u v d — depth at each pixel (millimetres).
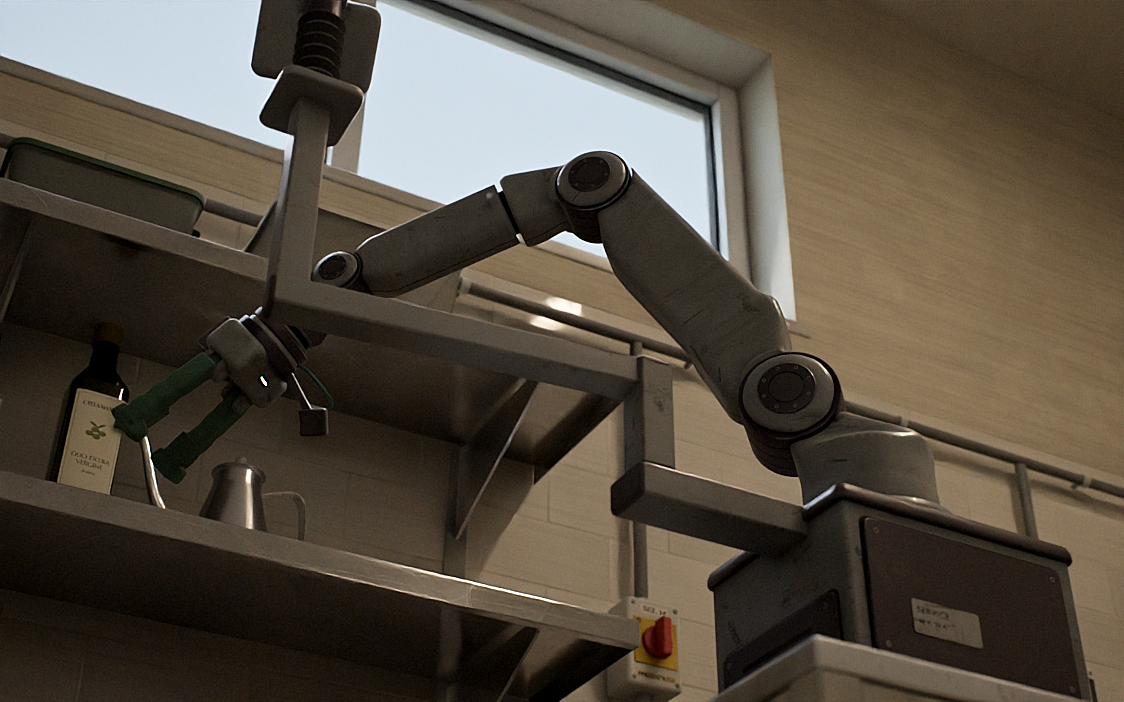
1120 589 2782
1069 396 2995
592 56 3046
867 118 3142
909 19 3374
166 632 1910
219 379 1373
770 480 2514
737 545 1067
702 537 1058
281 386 1426
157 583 1822
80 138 2217
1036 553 1095
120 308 1988
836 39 3231
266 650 1959
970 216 3139
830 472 1145
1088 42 3422
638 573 2250
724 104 3137
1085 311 3161
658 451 1040
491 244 1410
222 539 1682
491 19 2969
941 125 3254
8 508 1675
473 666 2010
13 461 1927
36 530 1716
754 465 2514
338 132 1123
